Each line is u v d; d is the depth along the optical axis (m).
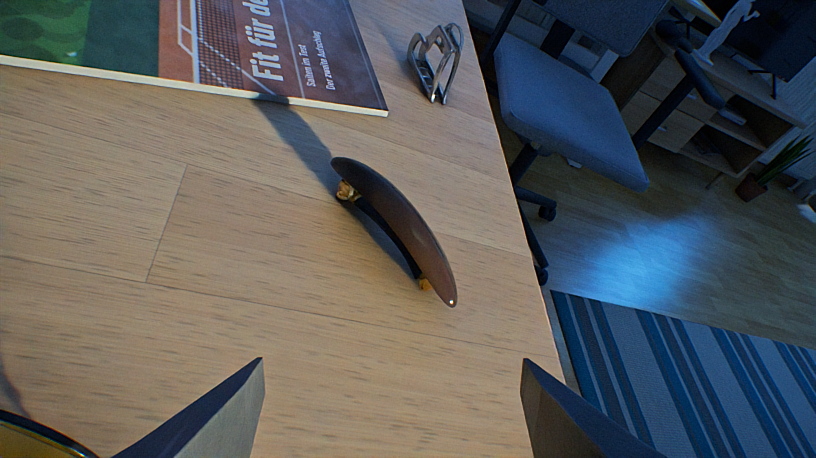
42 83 0.208
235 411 0.100
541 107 1.127
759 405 1.572
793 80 2.570
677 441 1.300
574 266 1.594
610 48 1.377
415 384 0.200
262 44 0.289
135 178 0.200
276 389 0.173
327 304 0.204
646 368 1.428
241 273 0.195
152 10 0.262
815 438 1.601
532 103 1.118
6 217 0.167
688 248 2.052
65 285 0.163
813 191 3.215
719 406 1.475
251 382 0.109
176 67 0.244
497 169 0.332
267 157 0.241
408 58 0.368
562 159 2.028
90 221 0.180
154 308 0.171
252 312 0.187
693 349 1.598
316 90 0.285
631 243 1.858
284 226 0.219
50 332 0.152
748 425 1.482
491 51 1.176
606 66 1.955
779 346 1.872
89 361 0.152
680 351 1.558
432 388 0.203
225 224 0.206
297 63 0.293
